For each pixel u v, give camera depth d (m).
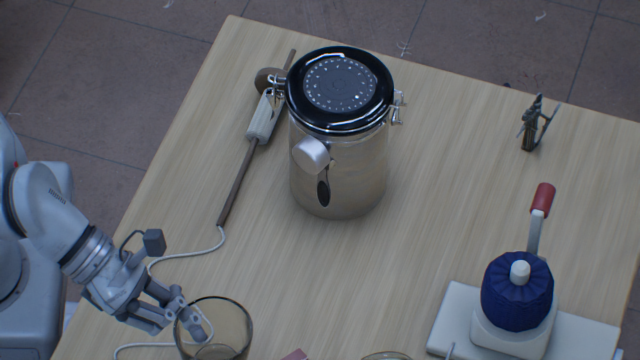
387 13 3.390
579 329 2.001
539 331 1.918
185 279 2.061
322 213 2.106
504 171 2.161
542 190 1.916
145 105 3.246
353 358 1.994
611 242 2.094
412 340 2.009
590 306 2.037
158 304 2.039
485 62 3.312
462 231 2.104
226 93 2.239
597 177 2.155
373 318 2.028
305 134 2.004
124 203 3.106
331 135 1.977
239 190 2.143
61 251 1.769
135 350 2.000
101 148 3.183
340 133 1.974
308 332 2.016
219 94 2.238
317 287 2.054
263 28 2.308
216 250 2.087
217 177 2.155
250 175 2.157
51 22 3.377
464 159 2.172
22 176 1.750
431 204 2.129
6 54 3.326
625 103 3.250
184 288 2.053
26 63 3.312
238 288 2.054
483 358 1.977
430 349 1.990
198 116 2.215
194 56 3.321
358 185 2.065
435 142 2.189
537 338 1.919
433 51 3.329
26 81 3.284
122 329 2.018
